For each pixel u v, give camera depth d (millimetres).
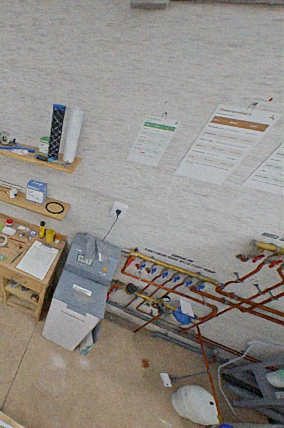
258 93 627
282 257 920
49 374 1456
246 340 1377
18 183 1294
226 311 1192
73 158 925
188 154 804
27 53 809
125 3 618
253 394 1391
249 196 817
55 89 852
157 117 767
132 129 832
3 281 1468
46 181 1191
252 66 597
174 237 1083
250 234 912
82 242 1178
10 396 1335
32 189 1125
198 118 724
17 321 1730
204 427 1299
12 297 1798
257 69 597
